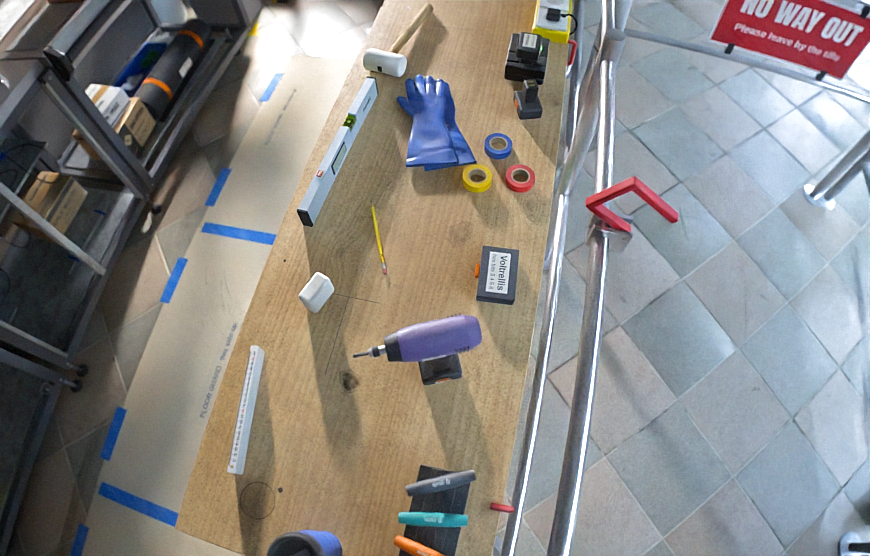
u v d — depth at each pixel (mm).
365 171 1083
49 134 1886
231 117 2197
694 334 1681
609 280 1783
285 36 2439
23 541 1406
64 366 1561
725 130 2087
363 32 2419
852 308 1691
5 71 1213
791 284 1748
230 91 2276
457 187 1056
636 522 1424
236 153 2094
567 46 1249
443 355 725
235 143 2125
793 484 1431
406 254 992
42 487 1495
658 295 1751
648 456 1511
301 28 2462
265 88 2269
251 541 768
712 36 1417
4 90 1170
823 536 1343
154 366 1689
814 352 1625
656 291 1758
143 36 2310
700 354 1649
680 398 1587
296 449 836
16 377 1526
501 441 833
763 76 2255
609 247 810
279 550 617
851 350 1618
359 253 996
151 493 1495
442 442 836
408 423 852
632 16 2451
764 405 1556
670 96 2179
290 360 906
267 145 2104
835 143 2060
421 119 1122
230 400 875
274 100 2225
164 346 1722
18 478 1377
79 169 2122
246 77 2313
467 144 1103
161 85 1952
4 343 1618
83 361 1705
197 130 2175
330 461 826
